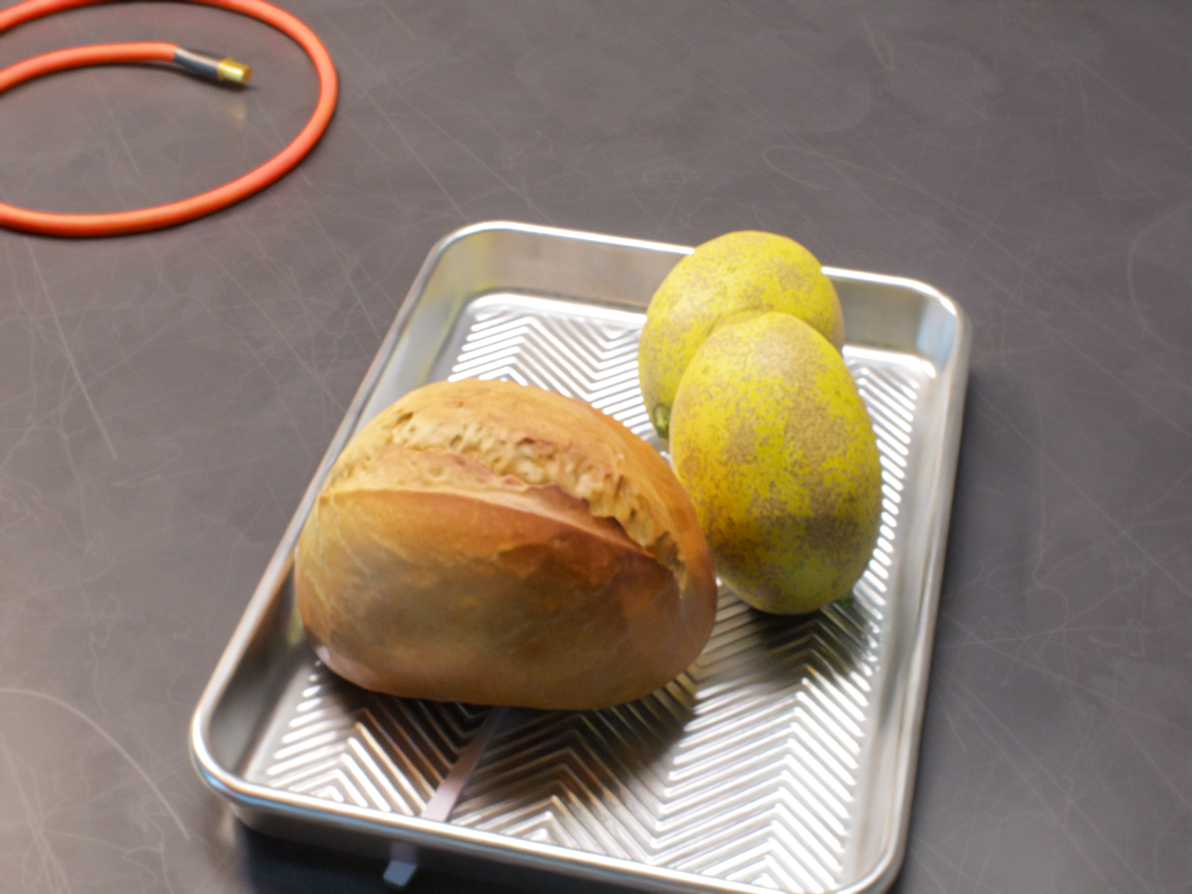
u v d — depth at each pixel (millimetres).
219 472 840
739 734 726
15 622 770
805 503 730
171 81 1097
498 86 1094
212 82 1096
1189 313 933
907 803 663
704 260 818
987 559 801
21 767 713
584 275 927
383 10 1162
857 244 976
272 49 1126
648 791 704
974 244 977
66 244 973
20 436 858
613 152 1041
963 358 852
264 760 715
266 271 955
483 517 685
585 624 689
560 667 693
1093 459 850
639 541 704
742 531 736
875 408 874
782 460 729
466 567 684
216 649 760
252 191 1003
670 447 764
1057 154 1043
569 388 884
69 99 1082
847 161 1036
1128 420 871
